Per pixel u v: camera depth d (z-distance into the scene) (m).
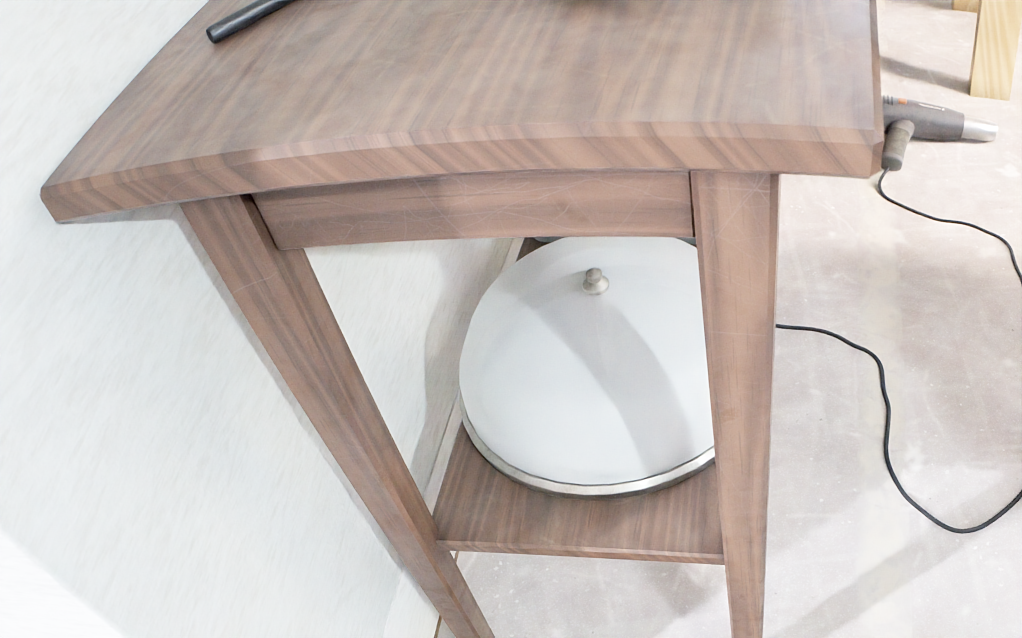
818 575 1.140
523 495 0.884
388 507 0.770
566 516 0.872
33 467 0.439
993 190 1.516
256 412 0.686
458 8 0.439
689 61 0.398
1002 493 1.199
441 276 1.045
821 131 0.370
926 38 1.794
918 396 1.277
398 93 0.394
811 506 1.188
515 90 0.389
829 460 1.223
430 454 1.078
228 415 0.645
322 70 0.413
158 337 0.543
